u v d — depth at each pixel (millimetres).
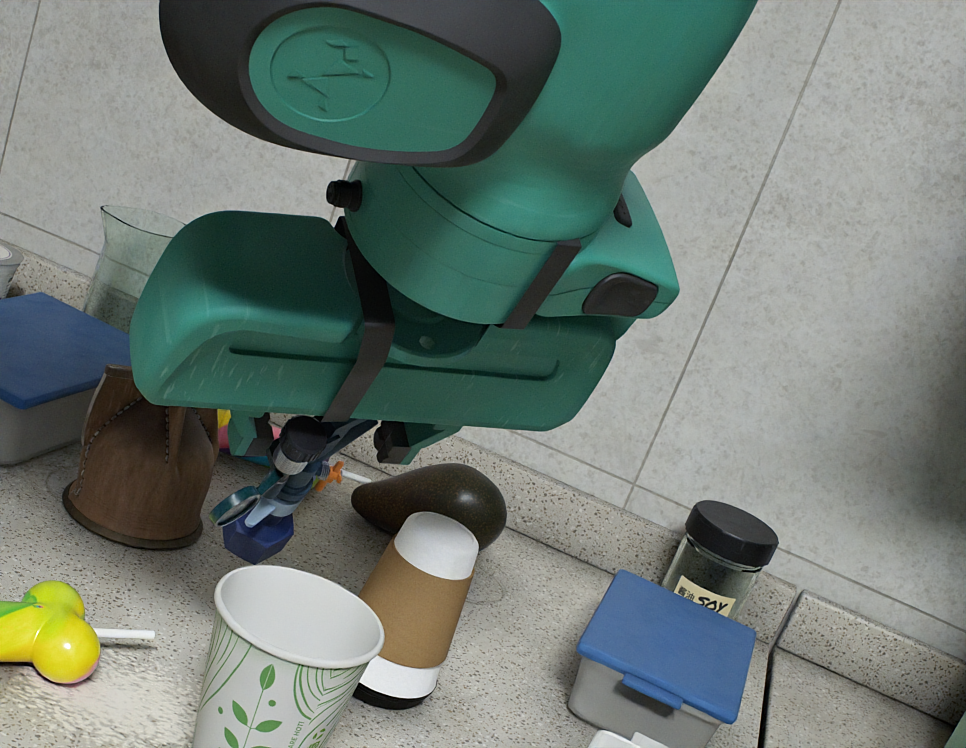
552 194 425
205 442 845
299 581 635
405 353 506
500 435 1054
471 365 547
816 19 889
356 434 611
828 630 1002
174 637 755
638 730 833
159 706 689
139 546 831
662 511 1032
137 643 737
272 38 351
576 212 435
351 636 629
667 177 954
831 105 904
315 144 379
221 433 984
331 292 493
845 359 954
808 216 932
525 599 951
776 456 991
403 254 456
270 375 522
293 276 490
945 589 980
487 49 356
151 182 1081
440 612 734
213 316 474
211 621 784
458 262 448
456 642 860
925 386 941
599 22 368
